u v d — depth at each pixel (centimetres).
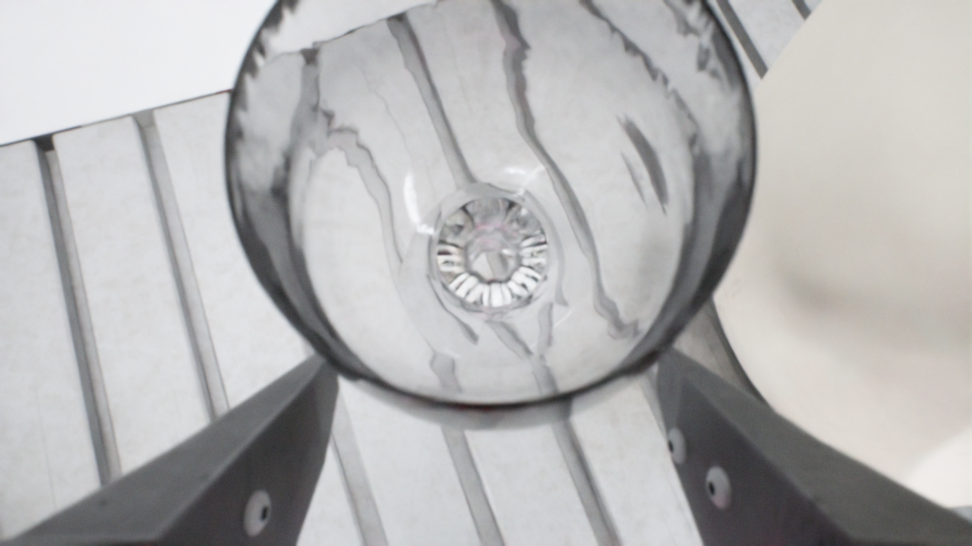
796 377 21.0
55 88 28.0
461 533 26.4
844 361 18.4
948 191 14.0
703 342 30.1
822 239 17.8
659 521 27.3
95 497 7.8
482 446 27.6
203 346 29.0
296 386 10.7
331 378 12.2
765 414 9.5
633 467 27.9
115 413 26.6
